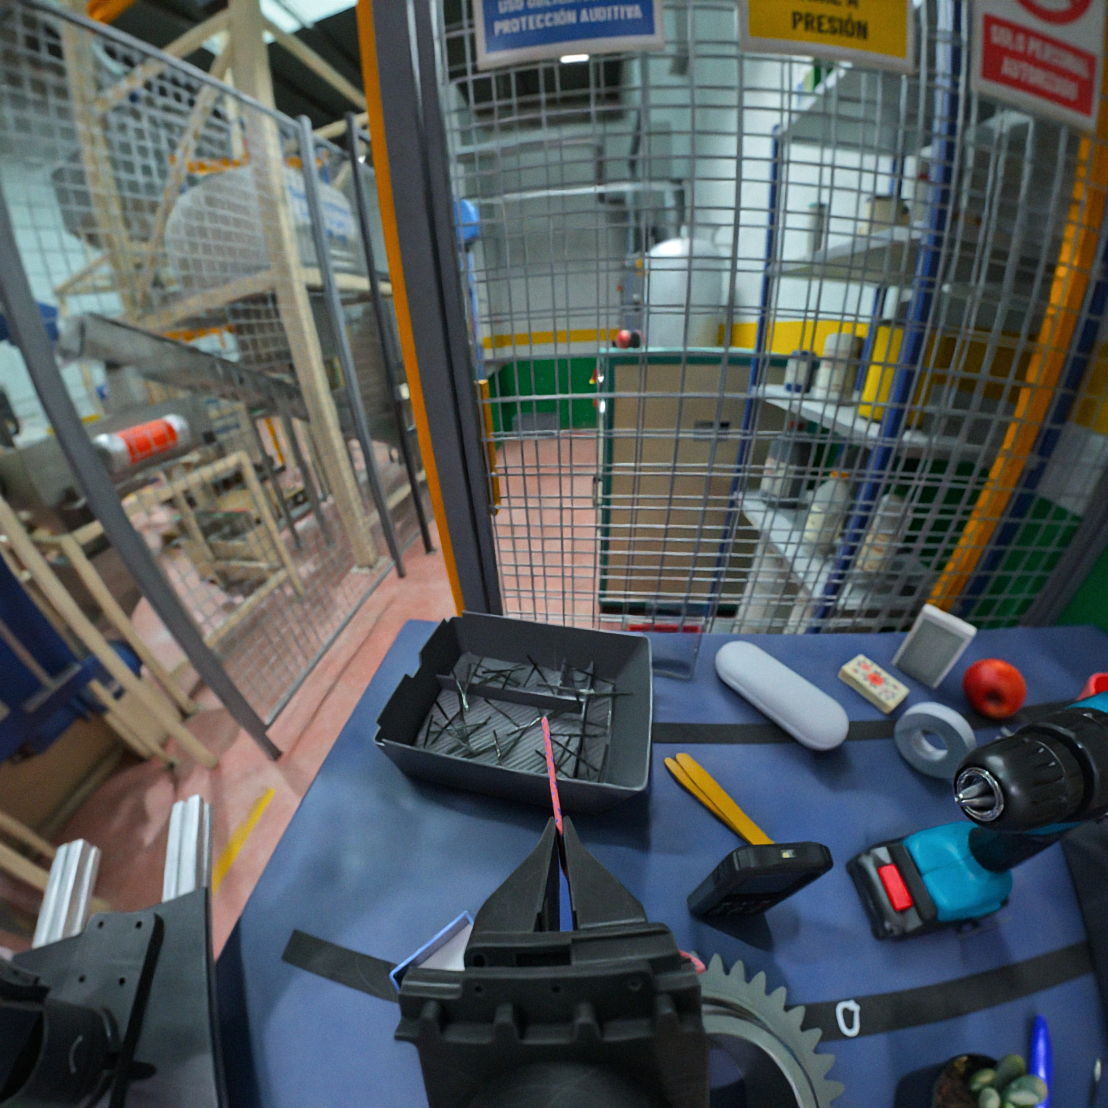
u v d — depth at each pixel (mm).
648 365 1194
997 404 581
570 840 140
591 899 100
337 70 5919
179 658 1643
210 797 1049
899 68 191
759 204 1598
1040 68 143
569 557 2274
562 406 4966
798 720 327
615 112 8722
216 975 186
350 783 337
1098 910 125
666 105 271
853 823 262
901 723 301
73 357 1027
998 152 212
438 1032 64
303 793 1091
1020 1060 74
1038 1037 92
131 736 1085
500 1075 60
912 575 763
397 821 306
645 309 2150
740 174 291
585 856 126
